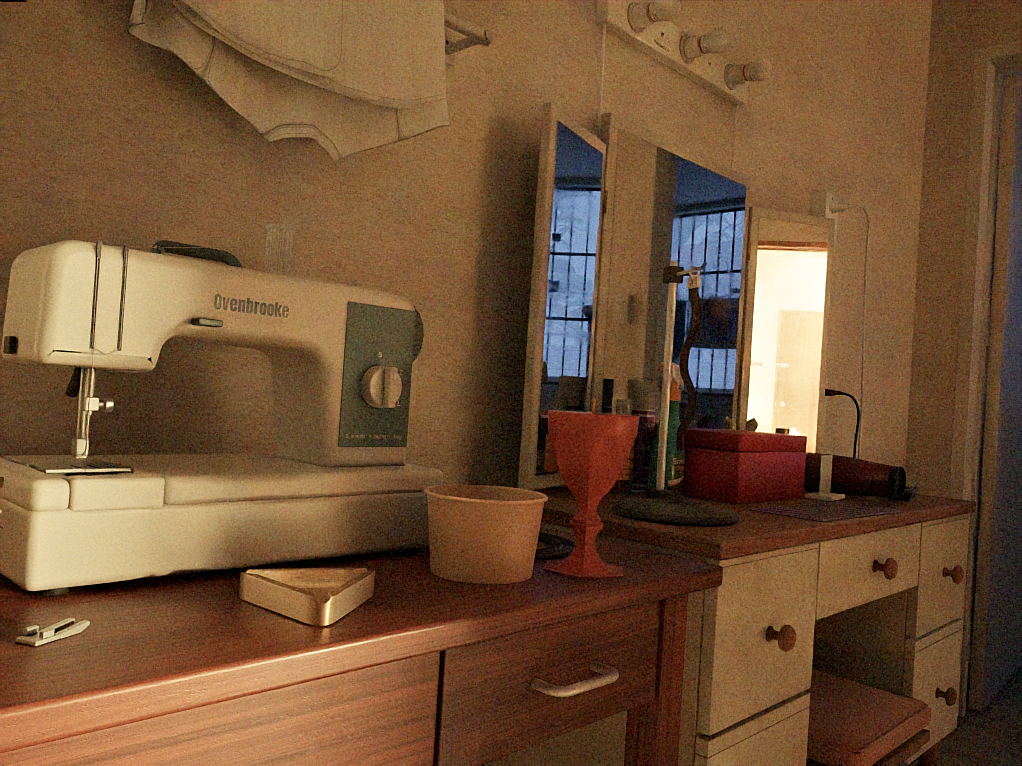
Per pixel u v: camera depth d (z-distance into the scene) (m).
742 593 1.021
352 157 1.122
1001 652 2.820
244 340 0.724
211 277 0.695
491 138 1.306
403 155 1.184
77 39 0.873
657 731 0.838
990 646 2.671
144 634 0.520
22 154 0.840
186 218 0.963
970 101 2.588
